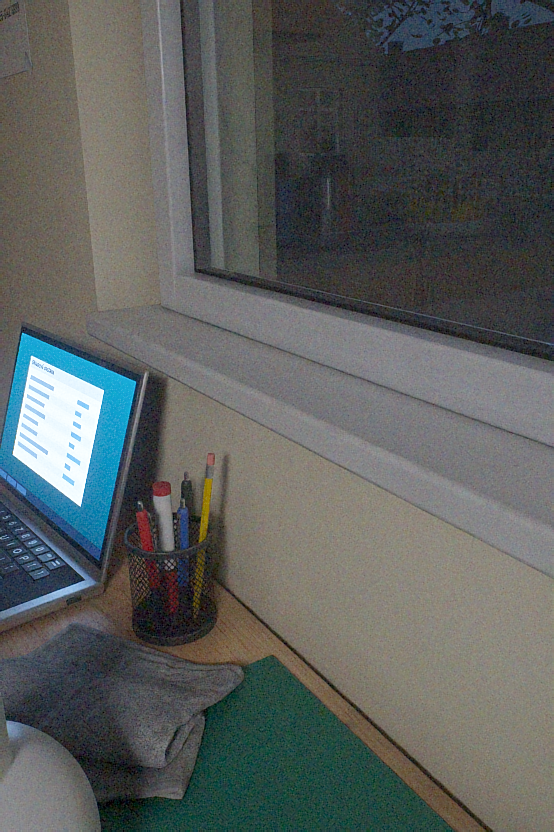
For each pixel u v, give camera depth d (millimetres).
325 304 744
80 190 968
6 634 724
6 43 1111
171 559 727
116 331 897
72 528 835
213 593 743
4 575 796
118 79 936
